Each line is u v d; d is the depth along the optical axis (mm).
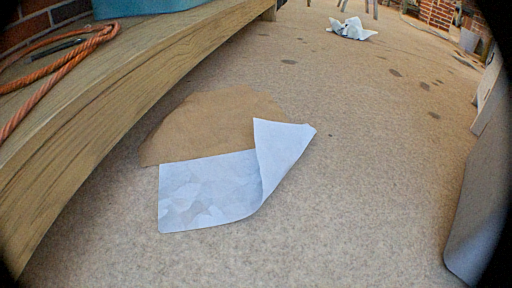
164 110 521
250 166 394
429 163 403
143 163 387
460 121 538
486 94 430
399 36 1343
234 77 650
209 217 319
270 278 256
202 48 445
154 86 320
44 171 162
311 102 557
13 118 146
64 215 299
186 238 294
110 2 486
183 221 312
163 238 291
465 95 699
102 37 295
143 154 395
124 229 296
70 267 238
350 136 462
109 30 327
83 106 198
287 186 365
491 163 233
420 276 236
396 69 794
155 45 293
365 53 902
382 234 294
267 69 698
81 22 569
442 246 264
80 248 263
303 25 1213
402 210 323
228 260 273
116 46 298
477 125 474
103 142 240
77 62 251
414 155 421
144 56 277
